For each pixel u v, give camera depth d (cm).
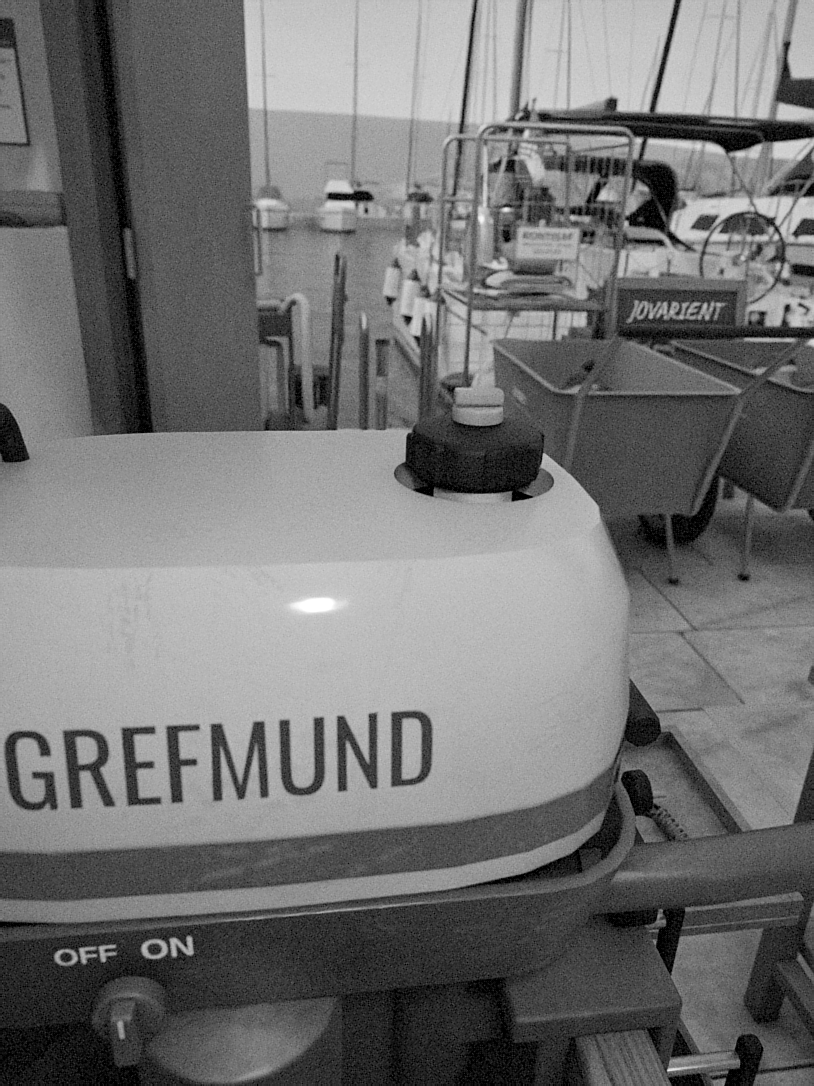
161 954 29.2
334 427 374.7
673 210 974.8
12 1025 31.1
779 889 35.0
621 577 31.5
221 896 28.9
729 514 341.1
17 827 26.8
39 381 205.2
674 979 134.7
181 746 26.5
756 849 35.0
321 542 28.8
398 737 27.5
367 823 28.5
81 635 25.8
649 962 42.9
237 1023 32.3
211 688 26.1
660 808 81.8
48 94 256.9
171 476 35.0
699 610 258.5
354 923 30.2
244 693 26.3
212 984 31.3
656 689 215.5
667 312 342.4
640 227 1019.1
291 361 359.3
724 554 301.4
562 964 42.6
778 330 194.2
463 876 30.4
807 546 310.9
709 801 85.0
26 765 26.1
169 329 206.4
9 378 203.9
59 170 265.6
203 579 26.7
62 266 195.4
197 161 220.6
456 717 27.8
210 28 225.3
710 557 298.5
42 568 26.4
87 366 196.7
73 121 176.2
